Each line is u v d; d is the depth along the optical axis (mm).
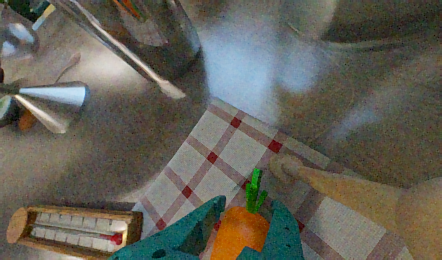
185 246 55
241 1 169
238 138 120
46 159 217
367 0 118
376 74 101
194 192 120
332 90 107
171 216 121
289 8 143
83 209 152
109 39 112
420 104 88
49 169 207
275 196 100
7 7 312
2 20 297
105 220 136
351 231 82
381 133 90
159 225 122
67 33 348
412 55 97
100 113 203
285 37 135
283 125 112
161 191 131
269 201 100
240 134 121
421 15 102
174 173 132
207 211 76
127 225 115
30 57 397
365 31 111
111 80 218
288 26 137
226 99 137
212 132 131
